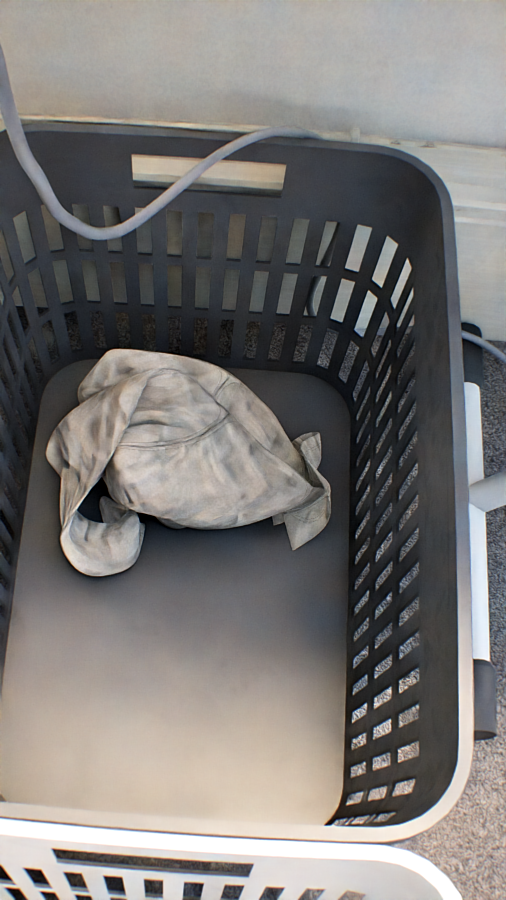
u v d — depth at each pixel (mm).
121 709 850
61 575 895
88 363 982
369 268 870
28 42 761
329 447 957
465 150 824
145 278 966
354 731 822
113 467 858
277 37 749
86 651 868
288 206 830
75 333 1000
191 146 787
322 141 785
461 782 592
